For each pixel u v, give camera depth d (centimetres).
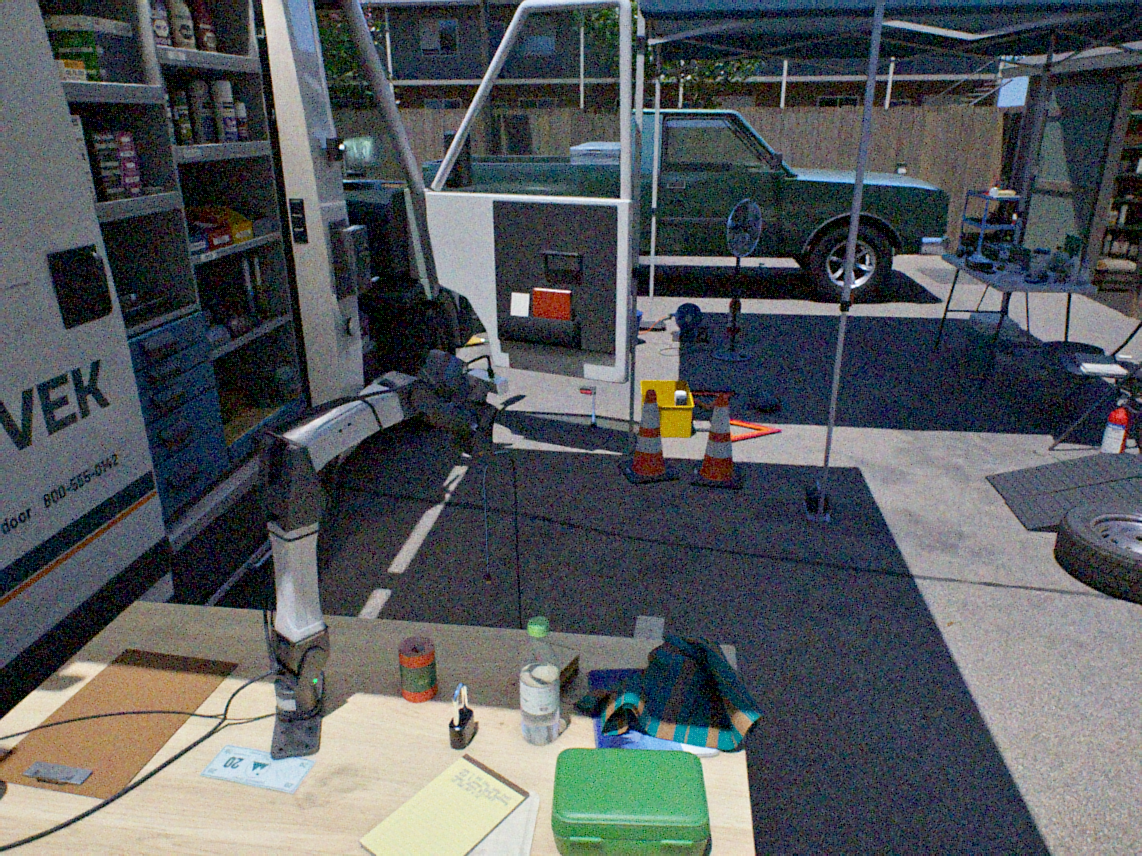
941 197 766.2
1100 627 301.1
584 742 127.6
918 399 542.2
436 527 376.5
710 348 662.7
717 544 360.5
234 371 339.3
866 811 222.2
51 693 139.0
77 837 111.2
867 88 314.2
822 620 306.0
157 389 241.1
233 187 311.7
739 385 571.9
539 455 455.7
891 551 354.1
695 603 317.0
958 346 665.1
